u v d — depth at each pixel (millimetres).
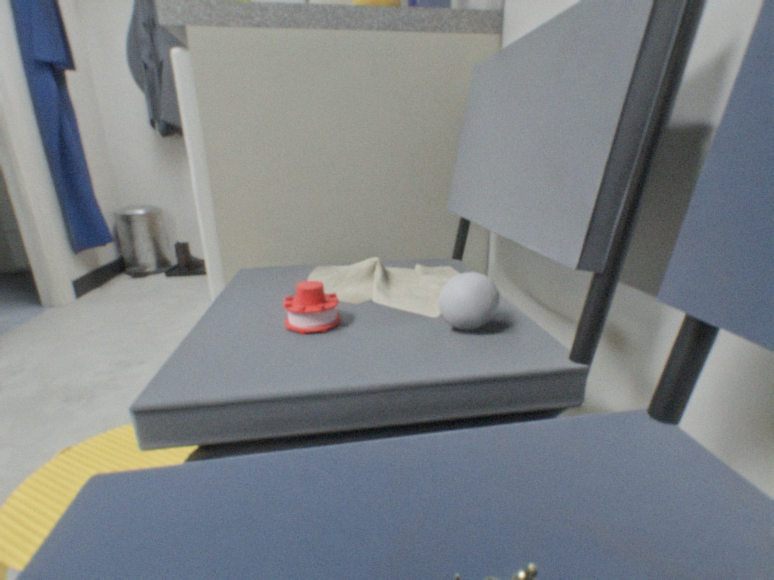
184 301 1969
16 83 1721
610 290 364
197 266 2515
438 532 216
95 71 2287
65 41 1855
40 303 1972
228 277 825
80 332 1635
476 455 271
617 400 507
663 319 428
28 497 518
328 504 234
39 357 1434
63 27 1809
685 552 203
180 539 214
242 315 515
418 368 382
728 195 238
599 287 365
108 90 2323
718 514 224
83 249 2062
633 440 282
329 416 355
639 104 320
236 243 807
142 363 1381
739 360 349
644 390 461
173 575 196
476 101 648
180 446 346
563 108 397
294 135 762
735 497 235
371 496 240
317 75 737
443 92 778
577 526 218
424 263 747
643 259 450
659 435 287
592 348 379
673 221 408
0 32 1634
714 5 352
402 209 836
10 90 1667
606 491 240
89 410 1127
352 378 366
